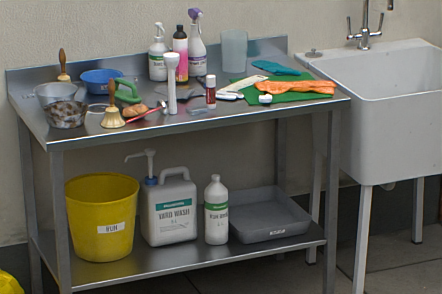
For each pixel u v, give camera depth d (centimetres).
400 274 505.0
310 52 482.9
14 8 434.3
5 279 451.6
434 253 521.8
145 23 455.7
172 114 424.1
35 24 439.7
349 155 458.2
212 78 423.6
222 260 451.2
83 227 441.5
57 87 438.2
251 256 455.4
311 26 482.9
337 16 485.4
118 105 432.1
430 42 507.2
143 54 459.3
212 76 424.5
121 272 441.7
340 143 463.2
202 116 422.3
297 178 510.1
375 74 488.9
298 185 511.7
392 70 491.2
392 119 443.6
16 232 471.1
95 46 451.9
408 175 458.6
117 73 448.9
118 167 476.3
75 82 453.5
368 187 455.9
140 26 455.4
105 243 444.1
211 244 460.9
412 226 527.8
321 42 487.6
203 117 421.4
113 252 447.3
